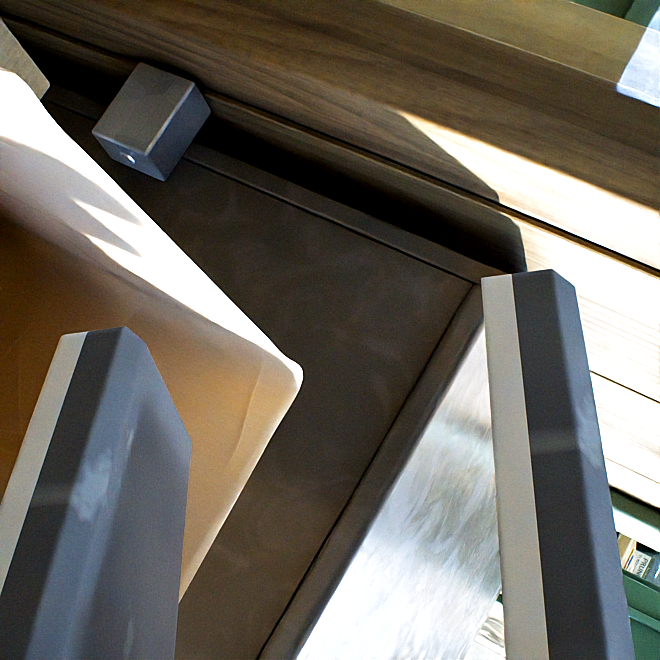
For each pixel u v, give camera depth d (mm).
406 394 545
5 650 89
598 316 601
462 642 831
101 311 431
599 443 95
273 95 582
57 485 103
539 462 92
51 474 104
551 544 85
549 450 93
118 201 278
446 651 792
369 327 562
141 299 426
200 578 534
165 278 357
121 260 371
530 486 90
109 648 100
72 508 100
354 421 546
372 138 564
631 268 526
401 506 542
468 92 517
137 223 293
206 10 573
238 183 612
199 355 414
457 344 535
